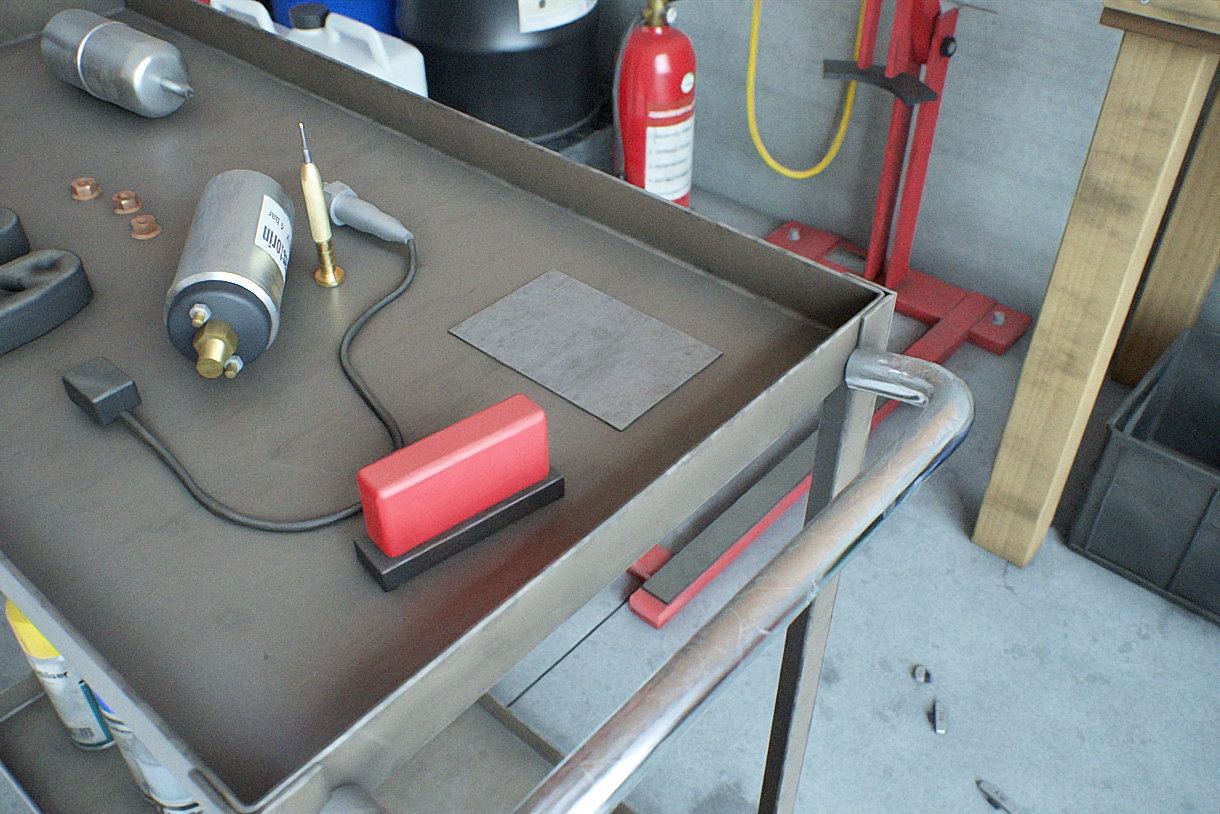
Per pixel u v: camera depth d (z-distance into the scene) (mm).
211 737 390
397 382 545
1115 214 1165
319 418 524
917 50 1703
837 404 606
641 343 568
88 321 585
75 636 380
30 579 446
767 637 395
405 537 434
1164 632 1411
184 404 532
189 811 932
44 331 572
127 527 469
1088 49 1647
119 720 990
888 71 1591
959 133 1854
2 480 491
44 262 589
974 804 1226
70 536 465
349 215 643
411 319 586
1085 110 1694
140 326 581
